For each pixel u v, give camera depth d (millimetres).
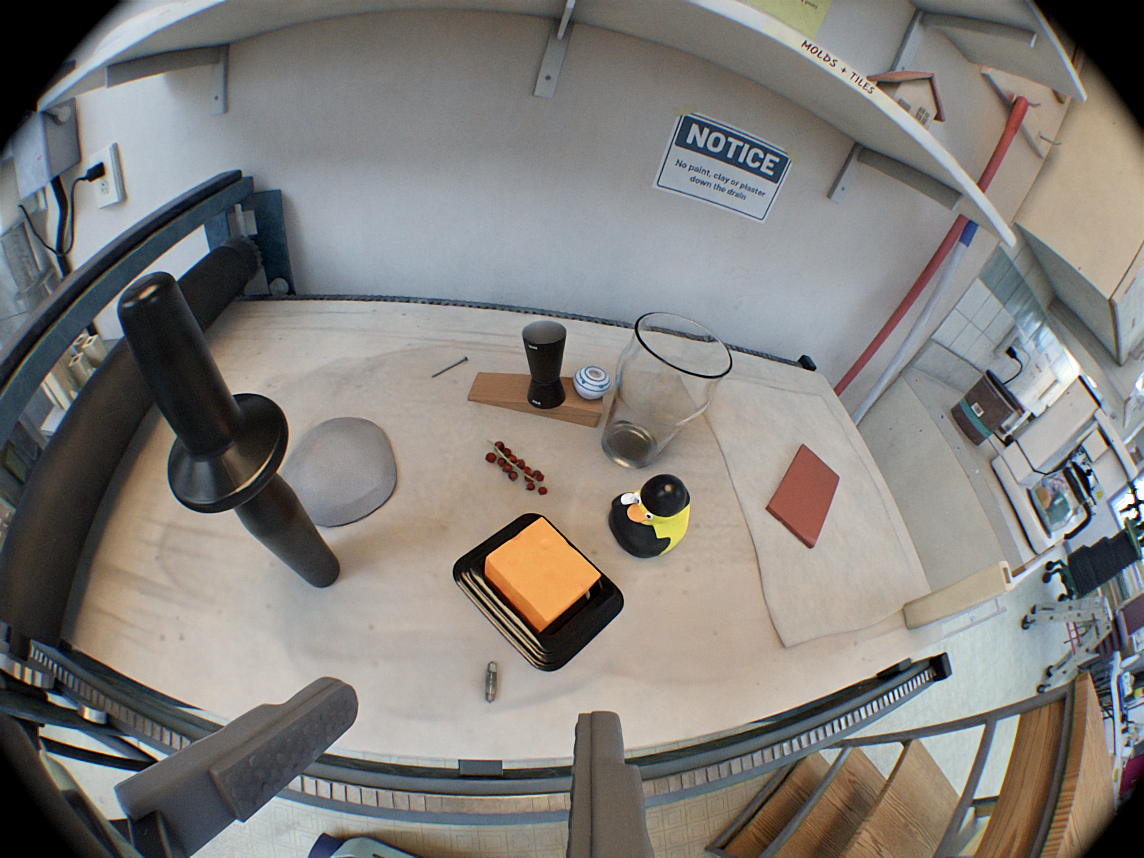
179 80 156
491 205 489
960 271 543
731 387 552
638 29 246
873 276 591
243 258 388
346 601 260
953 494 640
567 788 232
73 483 148
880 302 641
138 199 276
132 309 62
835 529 429
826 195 468
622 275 608
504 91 347
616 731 77
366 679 229
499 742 226
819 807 610
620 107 377
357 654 238
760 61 223
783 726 297
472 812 197
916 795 456
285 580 253
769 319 690
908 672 346
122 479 232
